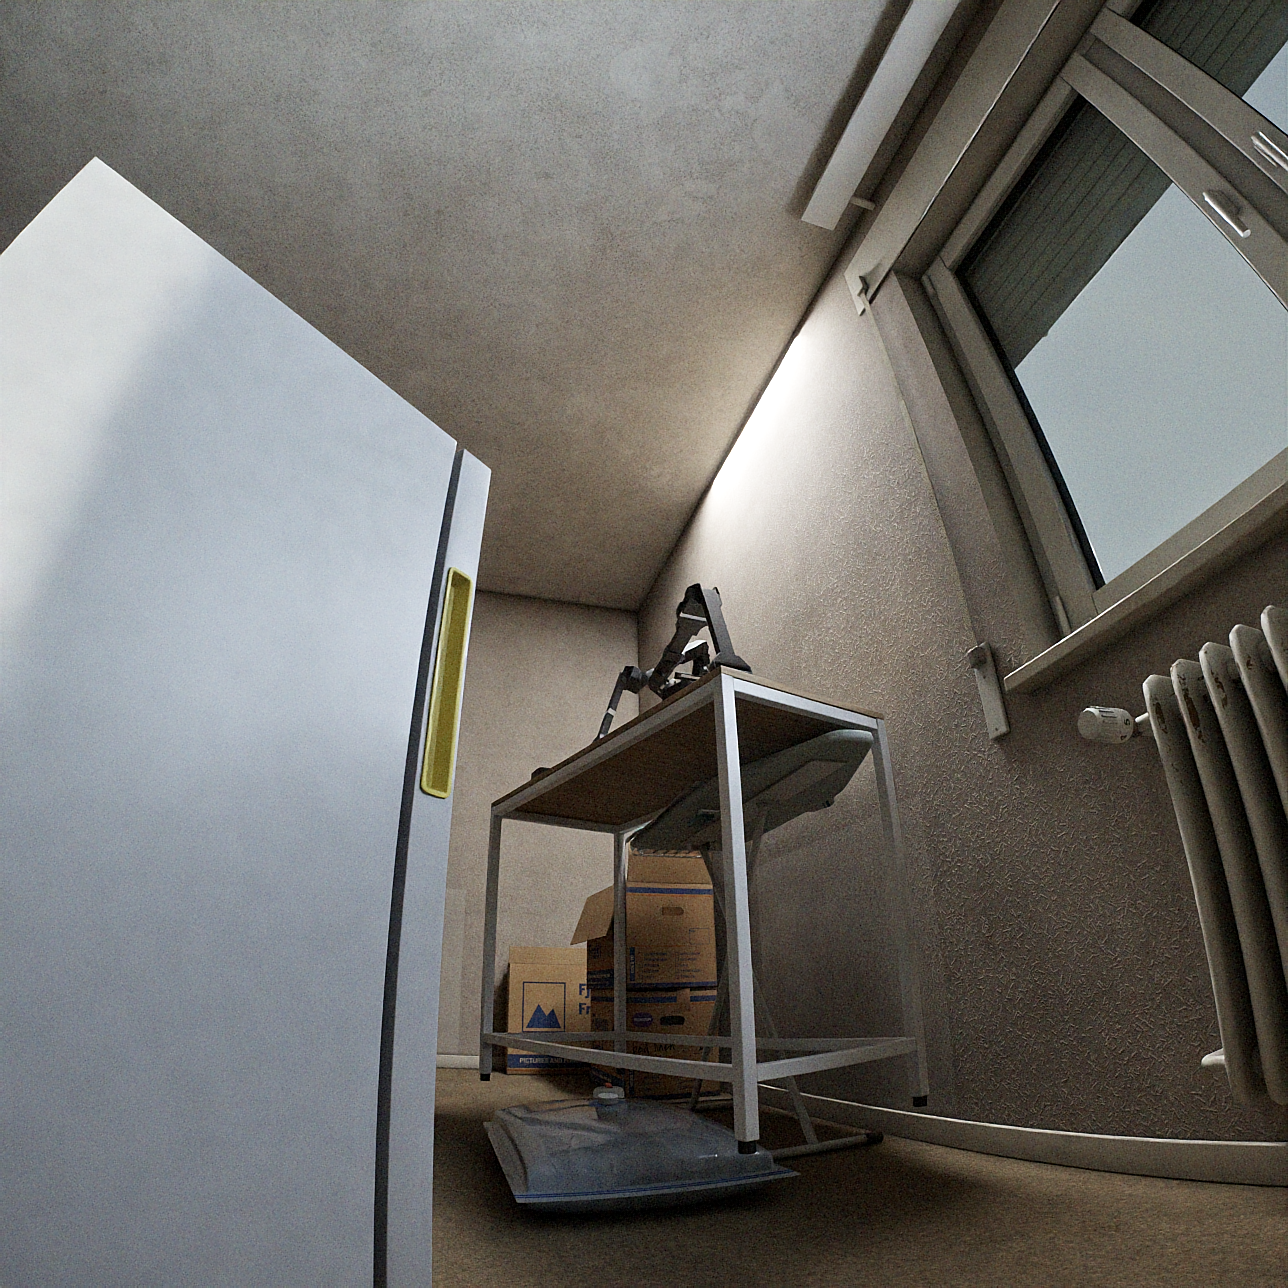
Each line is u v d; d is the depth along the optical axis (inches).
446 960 120.30
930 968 53.70
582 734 149.65
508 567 150.85
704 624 73.72
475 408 109.84
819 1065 39.74
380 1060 16.33
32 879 10.39
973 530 56.53
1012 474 57.16
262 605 16.90
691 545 133.65
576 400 109.15
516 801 75.14
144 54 54.76
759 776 61.05
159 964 12.06
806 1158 48.07
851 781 70.66
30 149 60.60
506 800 77.72
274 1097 13.10
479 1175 44.24
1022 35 48.68
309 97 63.46
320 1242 12.43
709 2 57.34
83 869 11.34
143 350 15.07
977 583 55.44
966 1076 46.62
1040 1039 40.79
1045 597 52.01
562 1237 32.07
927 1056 51.46
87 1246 8.52
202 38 54.90
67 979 10.35
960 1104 46.38
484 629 154.40
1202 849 28.13
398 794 19.17
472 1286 24.80
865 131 67.05
